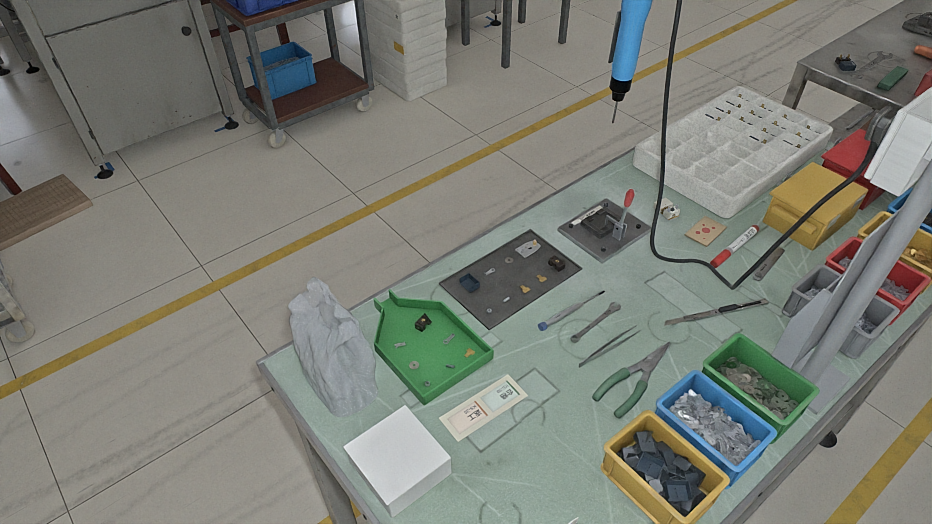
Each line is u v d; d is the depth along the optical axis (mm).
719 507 816
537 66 3103
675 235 1167
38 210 2345
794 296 999
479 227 2305
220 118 2813
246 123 2784
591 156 2594
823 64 1491
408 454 825
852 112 1929
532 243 1141
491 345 997
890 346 989
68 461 1686
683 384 874
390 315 1038
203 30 2454
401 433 846
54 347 1947
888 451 1683
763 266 1101
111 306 2060
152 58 2392
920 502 1588
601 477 845
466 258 1131
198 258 2208
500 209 2372
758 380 919
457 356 980
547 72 3062
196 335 1974
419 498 828
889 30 1606
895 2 3557
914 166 655
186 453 1699
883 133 689
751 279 1089
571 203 1232
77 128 2361
